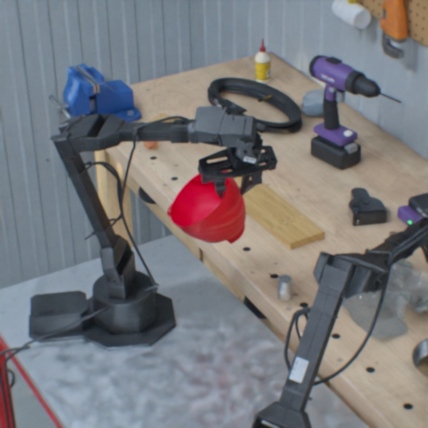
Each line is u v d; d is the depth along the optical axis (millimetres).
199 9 3873
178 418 2183
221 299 2499
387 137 3028
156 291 2398
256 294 2482
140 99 3251
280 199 2744
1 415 2668
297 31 3332
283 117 3138
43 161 3901
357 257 2019
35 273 4094
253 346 2360
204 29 3881
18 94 3737
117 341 2370
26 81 3732
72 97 3085
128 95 3143
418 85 2883
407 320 2367
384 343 2306
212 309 2469
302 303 2424
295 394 1925
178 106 3209
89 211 2300
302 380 1923
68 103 3110
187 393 2242
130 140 2197
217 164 2238
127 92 3137
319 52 3255
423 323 2357
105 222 2331
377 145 2993
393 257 2040
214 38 3830
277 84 3311
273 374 2284
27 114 3785
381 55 2983
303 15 3289
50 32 3692
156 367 2311
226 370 2298
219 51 3826
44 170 3919
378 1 2899
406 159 2928
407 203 2750
